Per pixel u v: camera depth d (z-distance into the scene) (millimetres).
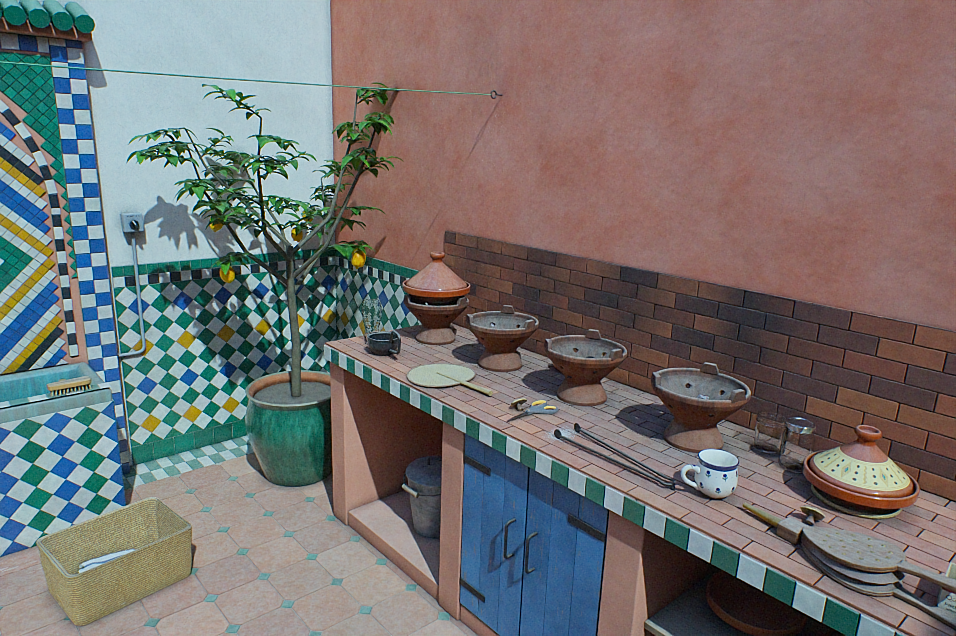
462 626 2297
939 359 1624
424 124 3009
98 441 2716
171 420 3375
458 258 2956
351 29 3336
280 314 3643
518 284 2694
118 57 2881
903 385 1692
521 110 2551
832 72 1716
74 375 2923
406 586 2493
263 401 3132
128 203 3032
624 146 2225
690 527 1510
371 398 2798
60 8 2597
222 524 2840
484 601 2184
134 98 2956
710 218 2030
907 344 1672
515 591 2057
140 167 3032
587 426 2005
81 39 2684
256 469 3309
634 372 2322
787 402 1926
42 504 2628
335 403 2765
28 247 2752
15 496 2559
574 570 1847
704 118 1997
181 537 2432
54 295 2852
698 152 2028
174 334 3290
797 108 1794
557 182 2468
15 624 2231
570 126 2384
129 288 3107
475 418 2044
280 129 3423
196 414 3454
